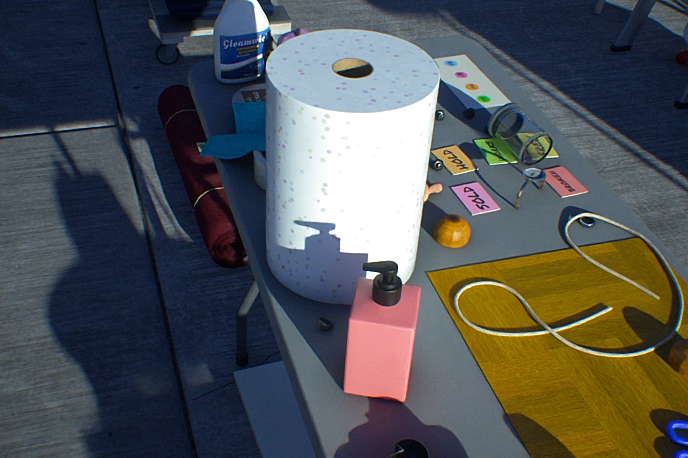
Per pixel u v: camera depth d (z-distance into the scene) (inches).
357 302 41.92
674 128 121.88
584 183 59.31
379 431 42.38
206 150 60.25
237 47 65.49
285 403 79.97
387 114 42.11
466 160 60.65
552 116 122.98
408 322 41.02
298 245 47.47
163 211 102.30
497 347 46.99
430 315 48.73
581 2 152.73
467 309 49.15
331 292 48.54
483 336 47.57
